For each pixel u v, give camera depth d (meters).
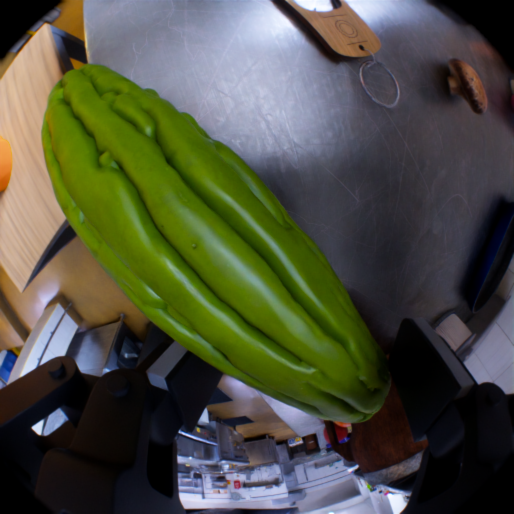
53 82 0.093
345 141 0.090
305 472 4.264
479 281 0.178
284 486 2.991
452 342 0.191
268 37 0.056
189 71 0.063
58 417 0.549
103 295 1.301
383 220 0.119
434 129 0.086
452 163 0.100
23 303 1.177
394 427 0.140
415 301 0.178
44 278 1.117
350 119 0.084
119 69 0.052
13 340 1.222
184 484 4.343
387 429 0.144
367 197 0.109
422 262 0.148
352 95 0.076
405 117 0.082
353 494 2.938
